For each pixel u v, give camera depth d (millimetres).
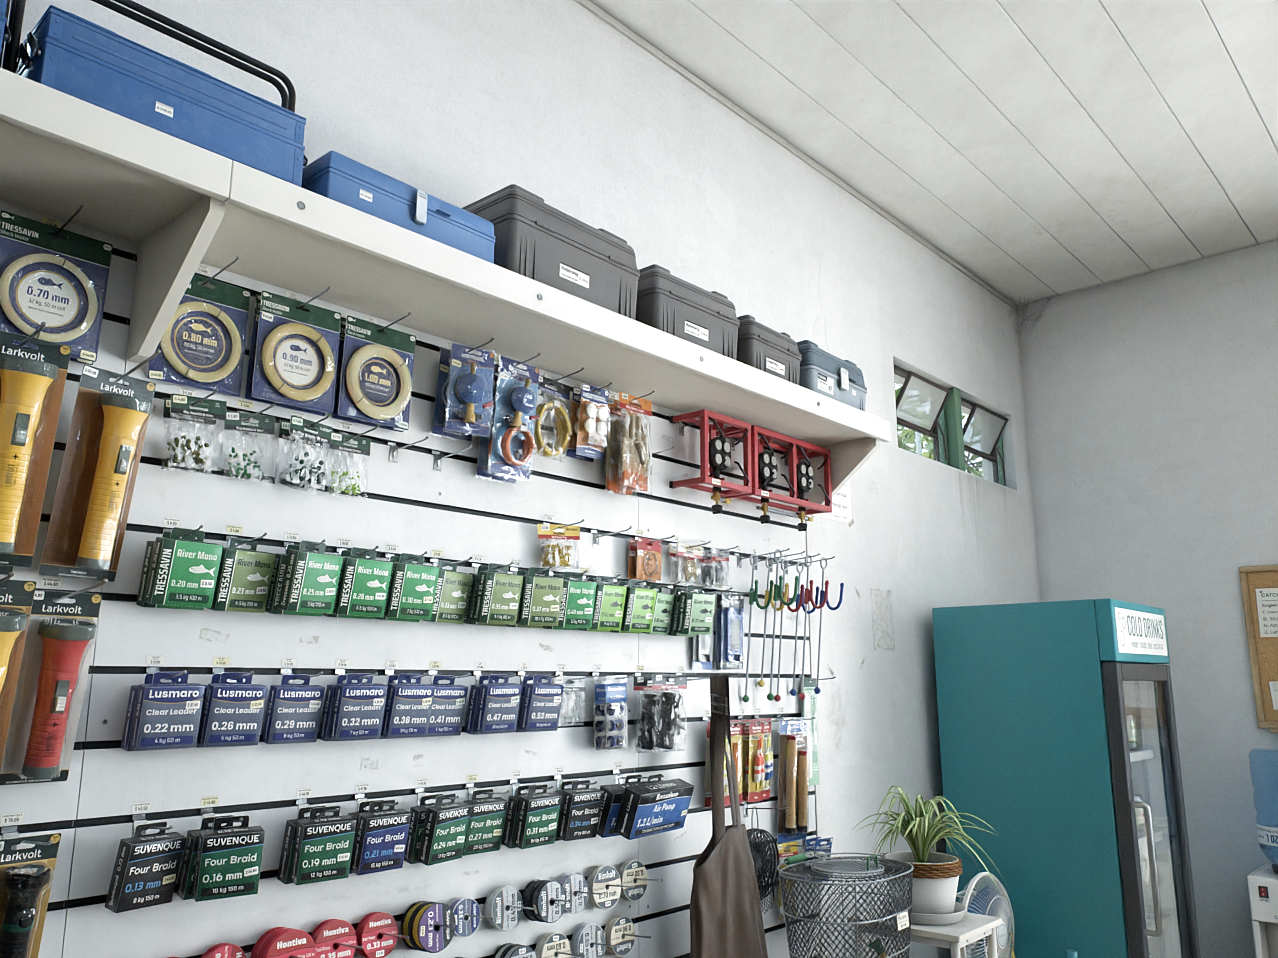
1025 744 3184
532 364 2221
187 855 1502
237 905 1586
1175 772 3369
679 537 2545
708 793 2465
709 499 2663
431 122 2138
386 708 1773
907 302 3802
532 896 1986
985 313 4386
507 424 2073
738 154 3043
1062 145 3288
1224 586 3935
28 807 1389
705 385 2379
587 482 2325
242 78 1814
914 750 3363
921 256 3957
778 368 2528
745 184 3050
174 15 1732
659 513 2500
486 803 1907
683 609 2403
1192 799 3901
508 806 1979
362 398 1838
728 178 2983
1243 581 3876
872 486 3394
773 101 3038
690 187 2828
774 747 2731
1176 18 2661
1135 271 4295
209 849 1476
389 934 1714
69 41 1323
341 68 1982
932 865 2608
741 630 2602
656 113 2755
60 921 1400
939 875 2602
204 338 1659
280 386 1722
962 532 3892
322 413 1812
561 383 2253
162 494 1586
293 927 1650
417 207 1696
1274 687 3761
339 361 1846
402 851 1737
